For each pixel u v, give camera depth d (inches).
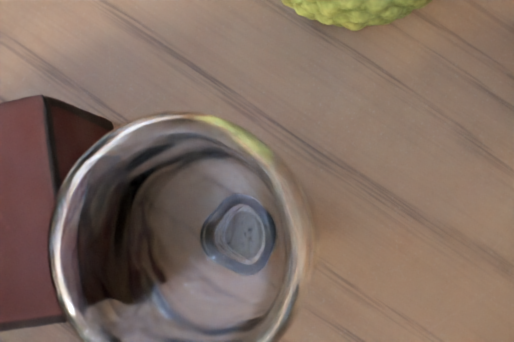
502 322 7.45
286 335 7.68
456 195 7.61
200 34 8.05
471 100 7.68
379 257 7.65
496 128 7.63
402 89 7.76
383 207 7.69
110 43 8.15
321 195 7.76
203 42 8.04
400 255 7.63
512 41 7.68
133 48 8.11
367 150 7.75
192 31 8.06
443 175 7.65
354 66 7.84
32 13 8.28
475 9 7.75
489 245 7.54
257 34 7.98
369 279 7.64
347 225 7.71
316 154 7.80
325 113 7.83
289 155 7.83
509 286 7.48
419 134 7.71
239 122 7.92
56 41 8.22
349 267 7.67
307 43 7.91
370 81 7.81
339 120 7.81
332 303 7.66
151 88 8.05
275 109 7.89
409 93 7.75
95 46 8.16
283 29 7.95
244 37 7.99
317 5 6.56
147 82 8.06
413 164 7.69
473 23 7.74
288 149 7.84
